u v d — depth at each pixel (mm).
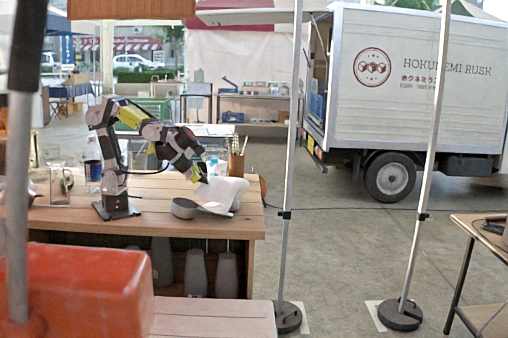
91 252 333
